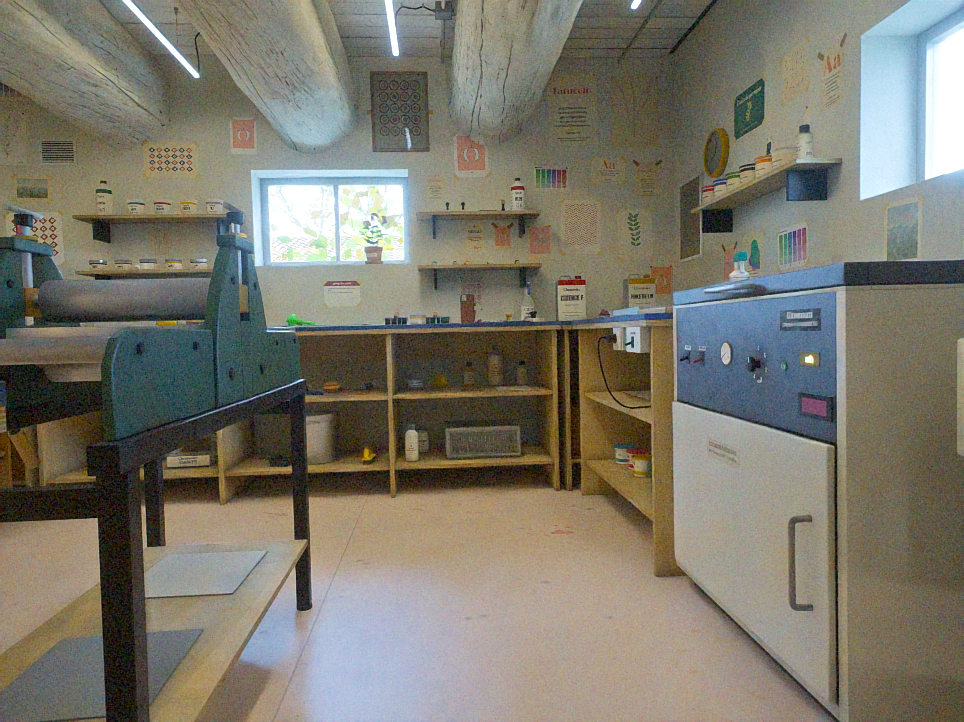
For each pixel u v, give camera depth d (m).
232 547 1.999
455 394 3.477
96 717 1.114
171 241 3.919
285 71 2.897
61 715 1.120
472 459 3.599
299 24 2.610
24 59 2.742
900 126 2.334
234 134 3.918
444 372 4.059
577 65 4.041
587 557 2.484
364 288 4.006
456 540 2.725
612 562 2.425
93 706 1.144
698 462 1.954
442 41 3.678
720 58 3.419
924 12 2.155
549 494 3.453
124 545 0.889
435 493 3.535
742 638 1.815
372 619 1.990
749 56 3.111
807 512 1.383
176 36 3.639
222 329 1.313
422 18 3.493
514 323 3.433
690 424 2.007
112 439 0.883
